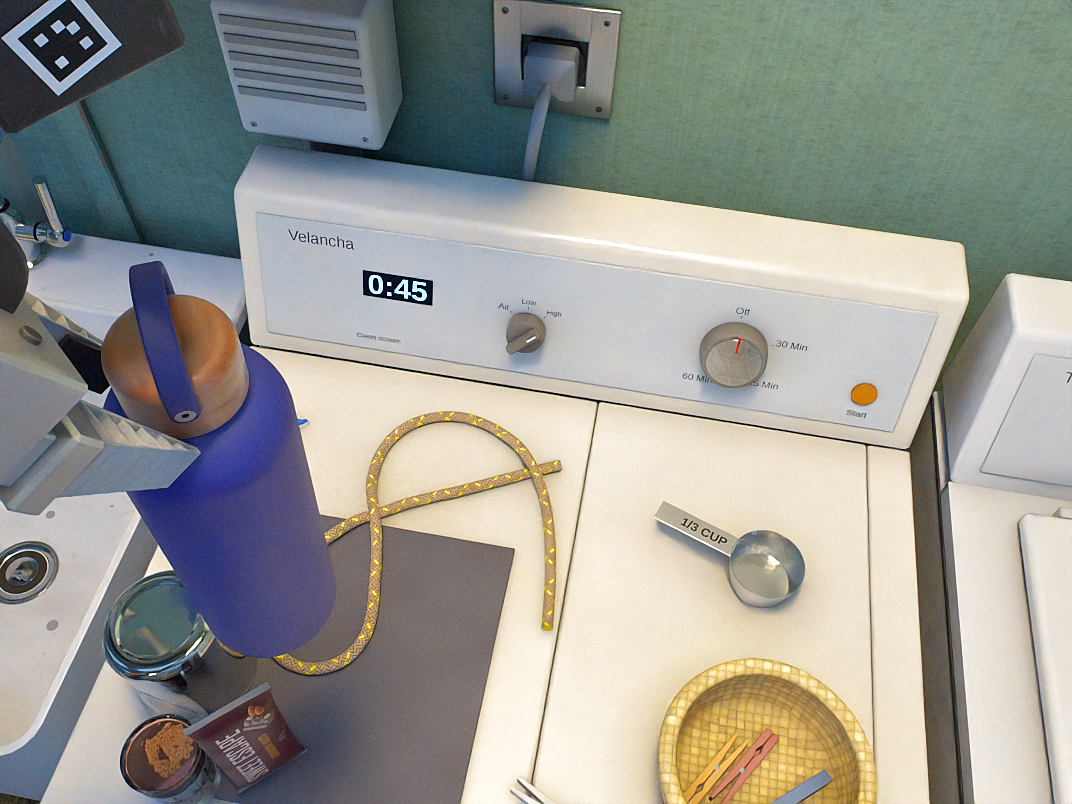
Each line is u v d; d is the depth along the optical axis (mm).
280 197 897
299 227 908
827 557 873
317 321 968
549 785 752
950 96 846
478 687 791
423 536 870
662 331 909
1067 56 798
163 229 1187
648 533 883
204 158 1075
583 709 787
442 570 851
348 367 986
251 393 359
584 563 864
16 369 232
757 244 872
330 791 741
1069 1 761
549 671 807
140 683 687
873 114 875
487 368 970
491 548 865
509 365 961
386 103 895
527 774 756
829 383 912
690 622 833
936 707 861
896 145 897
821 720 754
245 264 945
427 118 972
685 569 863
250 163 920
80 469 267
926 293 846
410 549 863
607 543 876
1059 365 830
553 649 818
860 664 815
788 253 867
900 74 838
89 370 352
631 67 881
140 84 1004
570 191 907
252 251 935
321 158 926
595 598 844
